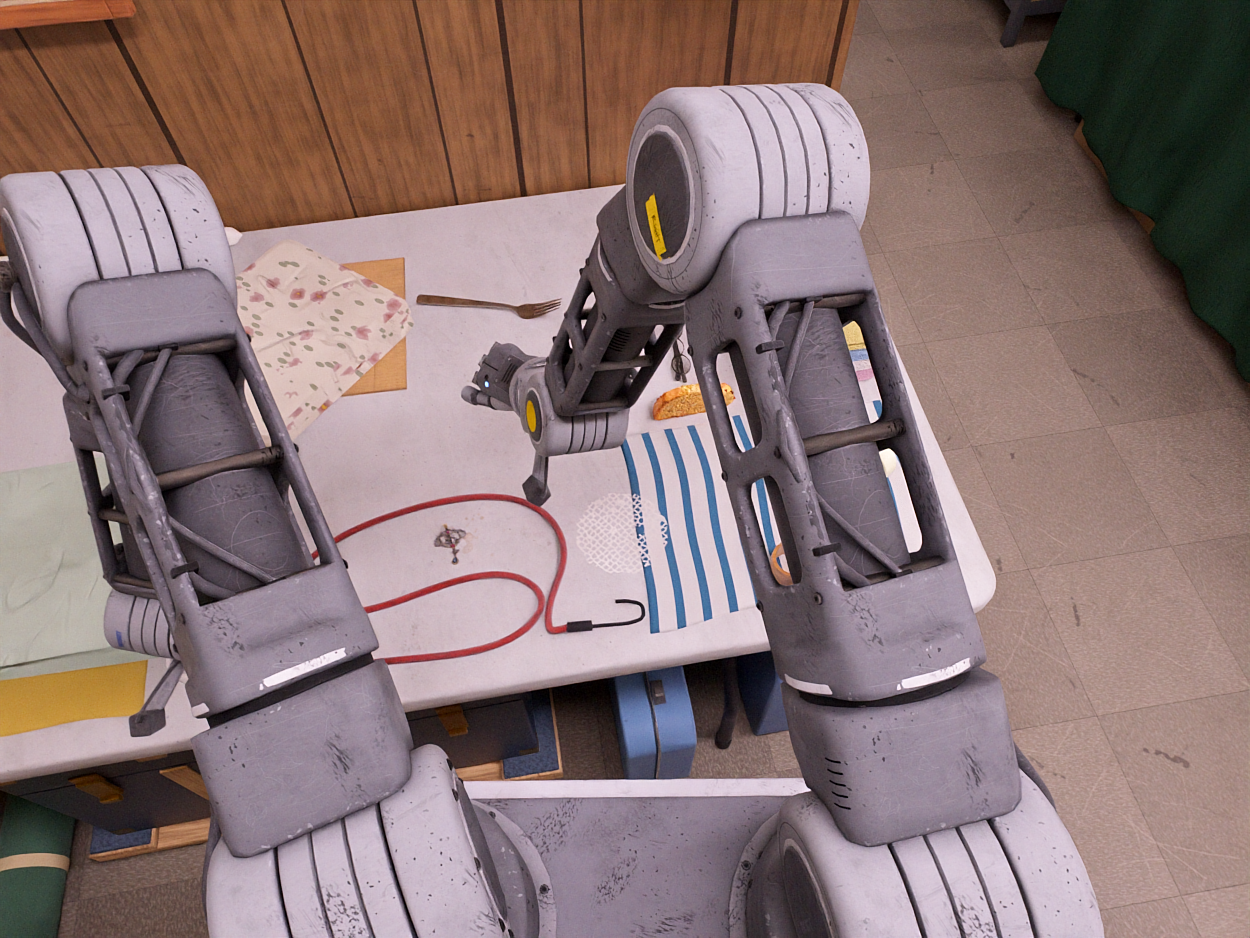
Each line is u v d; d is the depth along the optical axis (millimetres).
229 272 488
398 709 456
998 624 1772
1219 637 1752
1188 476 1944
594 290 590
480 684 962
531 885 550
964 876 388
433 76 1191
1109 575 1824
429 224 1335
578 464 1107
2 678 966
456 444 1126
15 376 1194
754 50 1238
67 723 947
